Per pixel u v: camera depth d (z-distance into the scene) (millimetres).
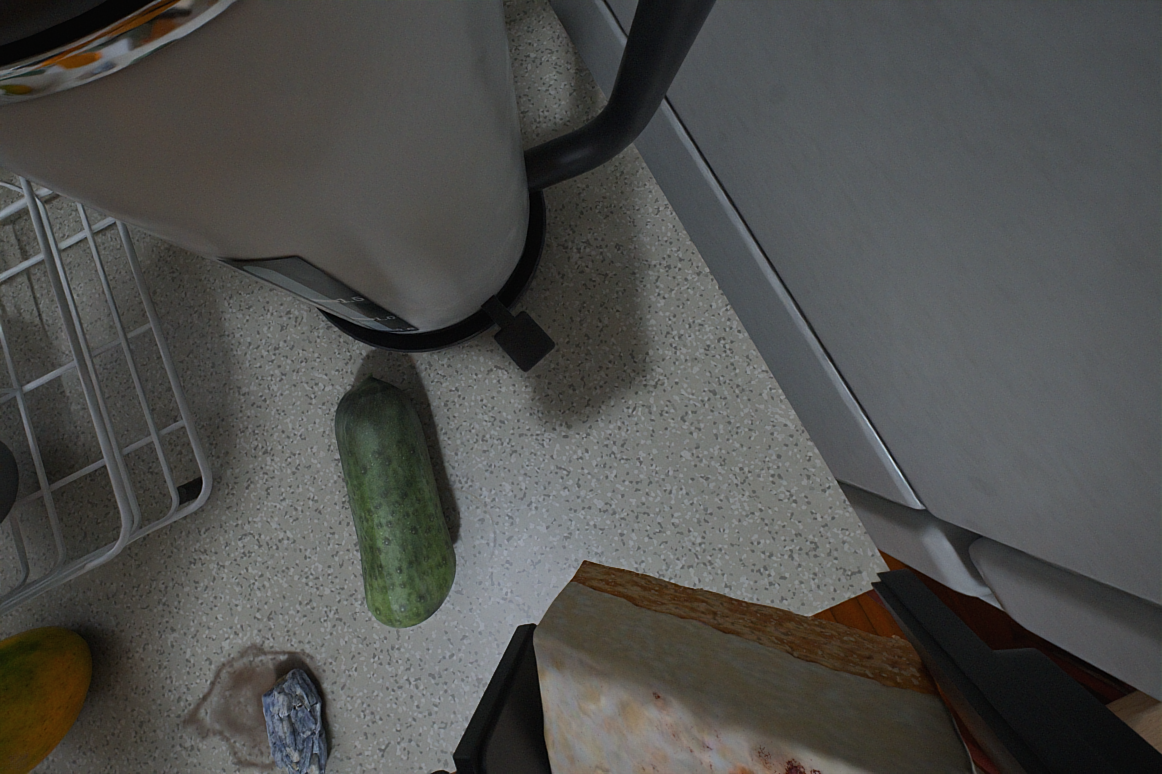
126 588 246
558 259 243
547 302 240
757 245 244
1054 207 116
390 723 221
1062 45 102
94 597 248
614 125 159
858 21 140
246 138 53
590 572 107
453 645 222
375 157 69
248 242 78
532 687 90
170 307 267
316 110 55
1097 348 121
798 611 207
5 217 289
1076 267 118
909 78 134
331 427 245
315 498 241
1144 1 88
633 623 84
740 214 247
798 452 216
